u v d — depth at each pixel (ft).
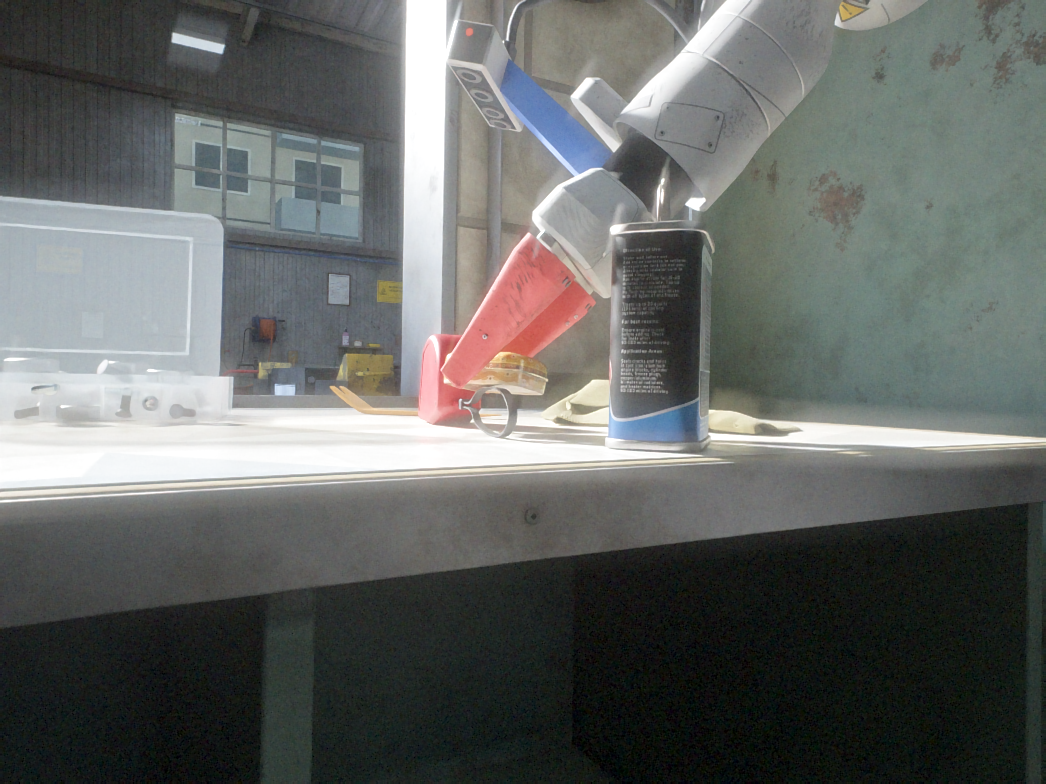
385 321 33.075
